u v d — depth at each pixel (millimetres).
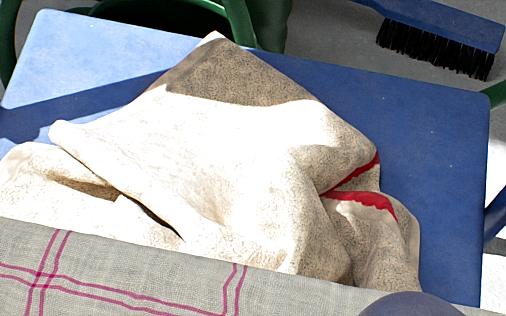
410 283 687
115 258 389
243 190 775
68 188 753
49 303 376
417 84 864
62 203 746
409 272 694
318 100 805
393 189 800
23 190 746
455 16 1472
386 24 1487
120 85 819
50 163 740
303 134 791
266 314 384
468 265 771
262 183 713
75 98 806
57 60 824
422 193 802
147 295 382
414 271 701
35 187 749
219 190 759
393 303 341
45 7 1469
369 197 746
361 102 845
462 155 829
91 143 721
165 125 797
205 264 395
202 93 816
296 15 1530
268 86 818
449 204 800
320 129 786
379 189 789
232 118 806
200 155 780
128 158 720
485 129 849
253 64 829
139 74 828
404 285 683
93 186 756
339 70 861
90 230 737
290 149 718
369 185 785
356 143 767
